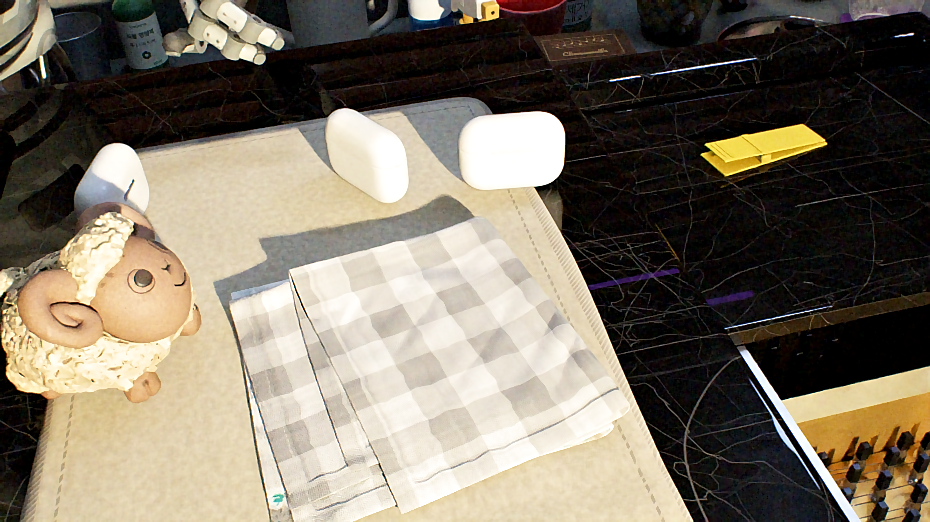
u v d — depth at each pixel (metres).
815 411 0.500
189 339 0.418
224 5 0.488
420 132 0.551
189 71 0.630
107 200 0.445
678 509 0.335
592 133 0.545
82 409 0.387
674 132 0.652
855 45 0.715
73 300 0.350
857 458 0.517
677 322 0.415
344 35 1.206
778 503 0.337
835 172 0.605
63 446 0.372
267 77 0.618
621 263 0.449
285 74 0.620
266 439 0.367
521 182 0.491
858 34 0.726
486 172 0.484
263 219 0.488
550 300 0.405
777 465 0.351
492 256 0.435
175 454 0.366
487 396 0.372
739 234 0.558
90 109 0.595
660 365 0.394
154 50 1.217
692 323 0.414
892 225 0.558
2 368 0.410
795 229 0.559
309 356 0.398
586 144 0.535
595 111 0.693
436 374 0.383
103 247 0.351
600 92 0.683
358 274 0.429
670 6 1.194
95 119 0.584
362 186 0.491
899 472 0.523
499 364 0.385
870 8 1.212
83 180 0.447
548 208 0.487
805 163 0.614
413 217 0.484
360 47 0.647
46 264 0.392
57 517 0.344
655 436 0.364
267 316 0.418
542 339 0.391
